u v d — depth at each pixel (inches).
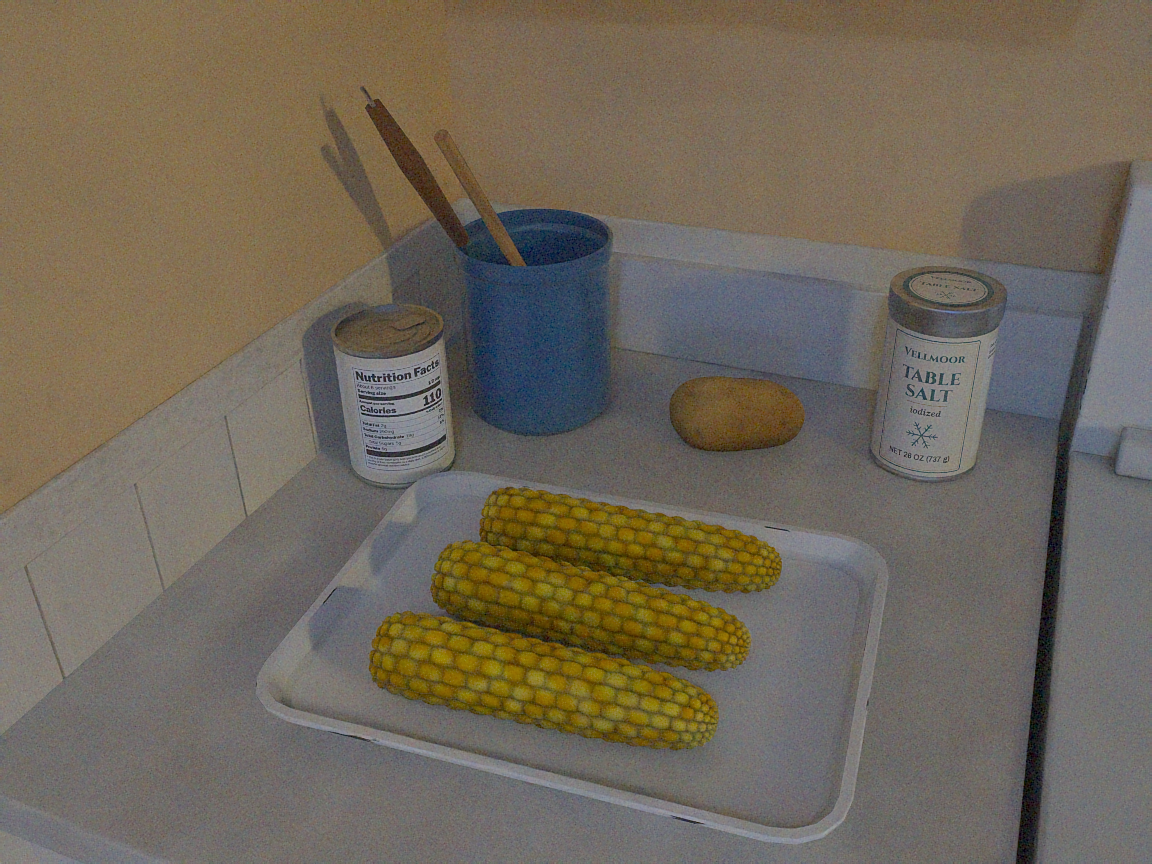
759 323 38.14
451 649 24.63
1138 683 25.26
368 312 33.59
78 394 25.97
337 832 22.76
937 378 31.21
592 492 31.59
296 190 32.19
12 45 22.69
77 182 24.84
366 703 25.69
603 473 33.84
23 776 24.27
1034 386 35.44
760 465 33.97
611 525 28.52
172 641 27.88
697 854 22.05
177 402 28.70
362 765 24.26
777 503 32.24
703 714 23.41
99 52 24.76
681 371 39.27
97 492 26.67
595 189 39.03
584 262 32.90
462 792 23.55
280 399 32.88
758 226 37.34
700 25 34.87
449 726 25.00
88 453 26.58
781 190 36.43
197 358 29.55
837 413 36.49
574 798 23.33
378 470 33.15
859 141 34.69
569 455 34.77
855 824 22.56
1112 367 32.18
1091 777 23.01
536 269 32.41
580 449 35.05
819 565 29.55
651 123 37.05
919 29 32.47
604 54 36.54
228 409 30.65
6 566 24.54
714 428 33.39
